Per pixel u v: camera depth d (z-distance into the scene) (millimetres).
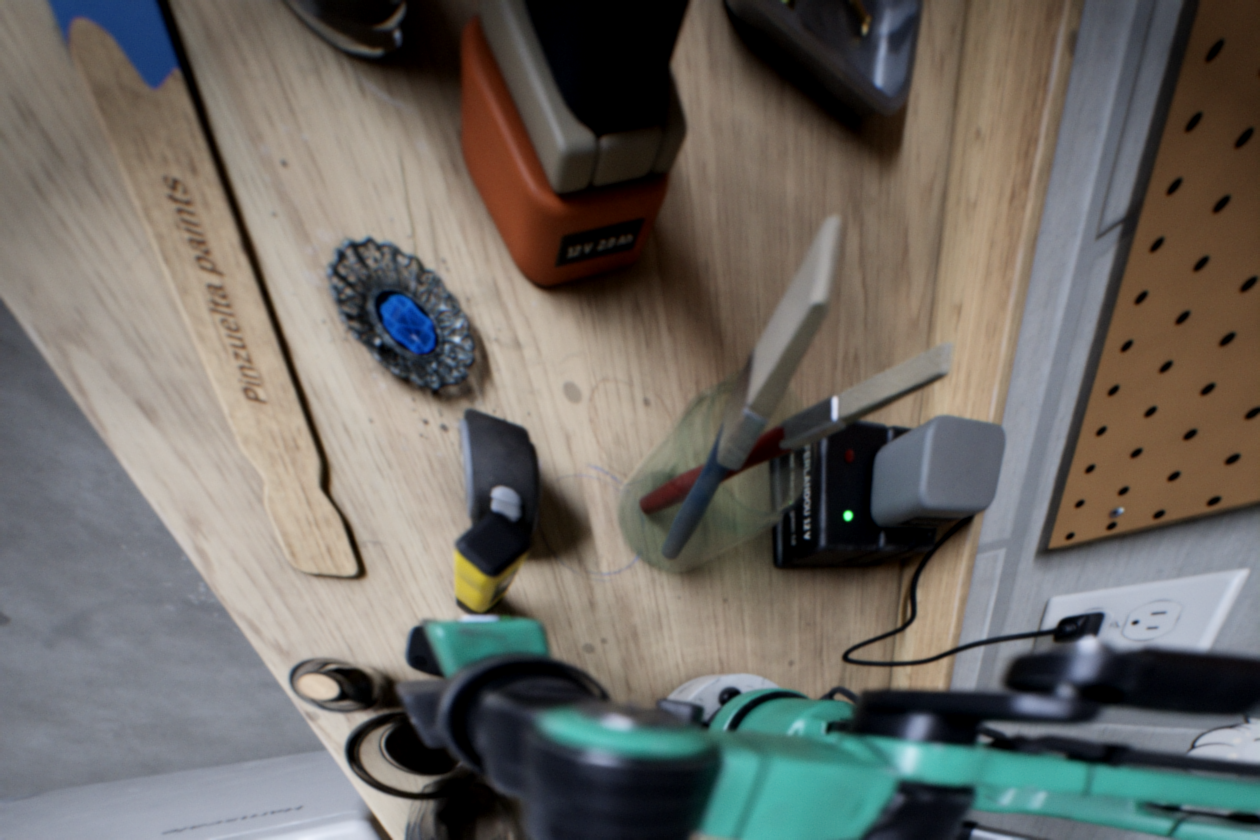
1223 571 283
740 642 400
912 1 242
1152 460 278
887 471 304
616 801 77
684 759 79
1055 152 273
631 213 217
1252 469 248
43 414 638
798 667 444
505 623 135
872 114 265
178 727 855
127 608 757
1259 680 89
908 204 303
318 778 608
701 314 279
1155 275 249
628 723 77
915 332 345
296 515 235
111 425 199
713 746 89
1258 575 274
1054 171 276
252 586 243
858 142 275
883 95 253
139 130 169
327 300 211
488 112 183
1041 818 449
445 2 189
